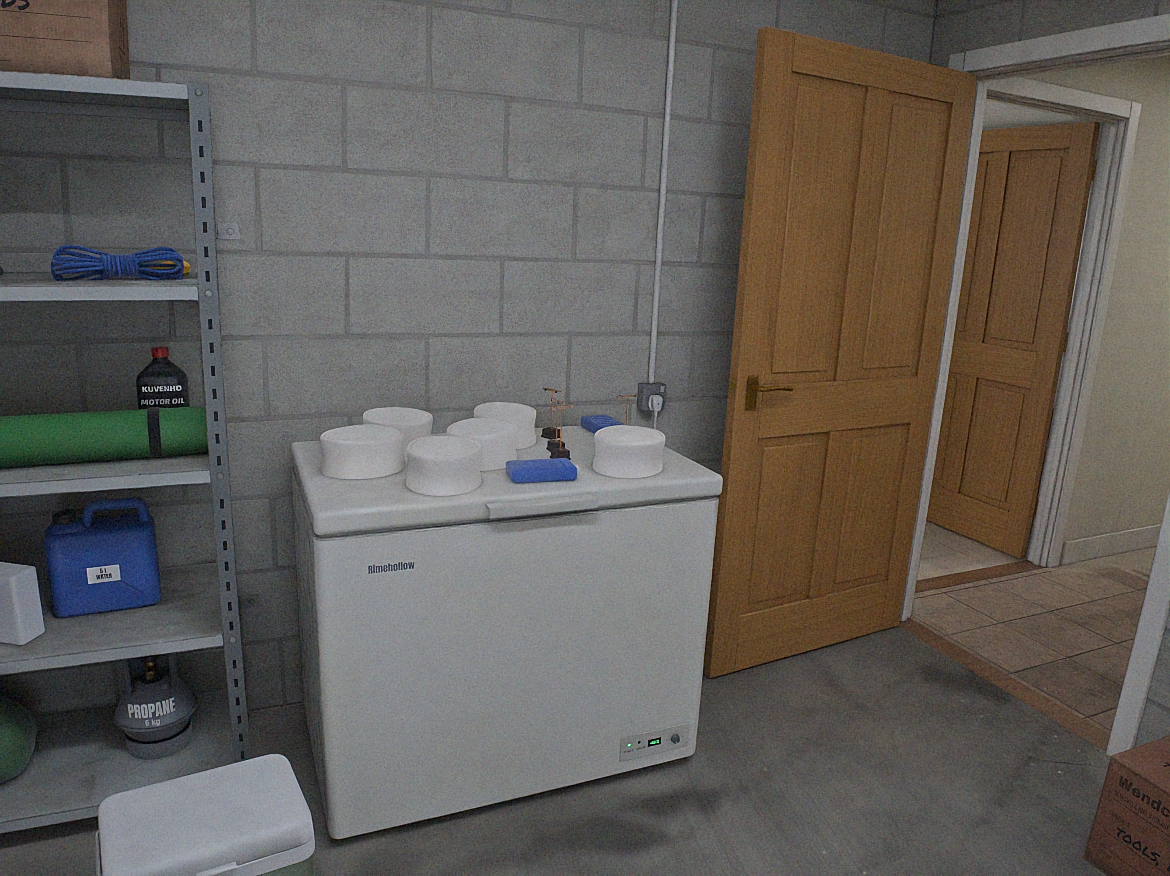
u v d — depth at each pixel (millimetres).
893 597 3138
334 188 2196
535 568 1940
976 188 4017
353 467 1917
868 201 2595
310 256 2214
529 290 2490
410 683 1880
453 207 2338
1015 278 3862
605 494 1963
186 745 2107
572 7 2333
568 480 1989
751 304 2463
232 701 1938
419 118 2240
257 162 2105
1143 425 3926
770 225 2428
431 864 1894
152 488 2192
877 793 2213
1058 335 3680
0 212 1899
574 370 2616
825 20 2675
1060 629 3231
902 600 3171
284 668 2466
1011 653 3021
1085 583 3695
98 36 1569
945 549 4051
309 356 2277
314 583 1768
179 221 2063
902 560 3111
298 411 2301
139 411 1827
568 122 2412
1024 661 2964
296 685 2493
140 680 2125
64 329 2015
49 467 1752
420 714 1910
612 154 2491
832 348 2683
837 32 2704
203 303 1707
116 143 1964
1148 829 1821
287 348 2248
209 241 1683
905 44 2825
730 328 2814
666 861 1940
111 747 2080
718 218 2693
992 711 2631
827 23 2680
